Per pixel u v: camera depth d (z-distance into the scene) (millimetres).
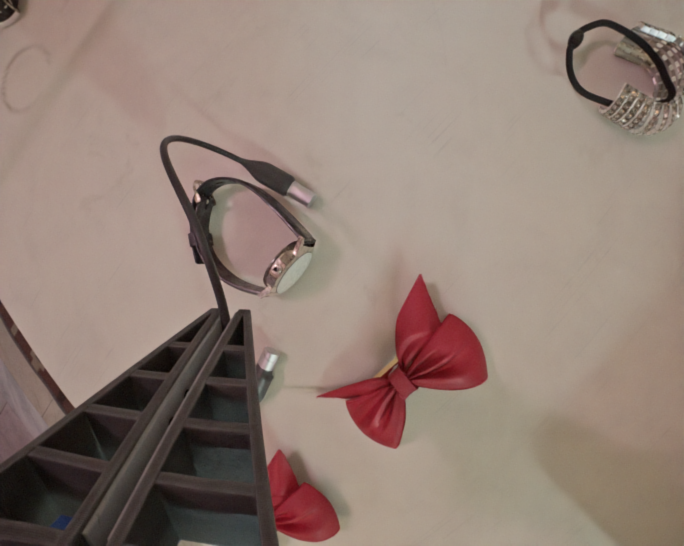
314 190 212
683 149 179
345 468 212
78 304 238
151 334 229
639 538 185
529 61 192
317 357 214
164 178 226
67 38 239
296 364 215
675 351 181
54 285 242
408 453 207
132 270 230
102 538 50
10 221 249
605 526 188
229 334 111
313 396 214
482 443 200
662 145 181
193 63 222
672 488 182
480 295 200
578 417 192
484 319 200
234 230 219
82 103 236
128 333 232
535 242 195
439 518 204
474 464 201
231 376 106
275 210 191
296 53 212
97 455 77
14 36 249
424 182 203
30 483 59
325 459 214
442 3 199
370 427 192
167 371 104
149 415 75
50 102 242
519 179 195
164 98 226
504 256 198
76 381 241
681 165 179
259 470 63
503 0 193
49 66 242
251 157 217
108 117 233
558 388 194
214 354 100
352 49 207
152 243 228
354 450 211
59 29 241
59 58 241
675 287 181
